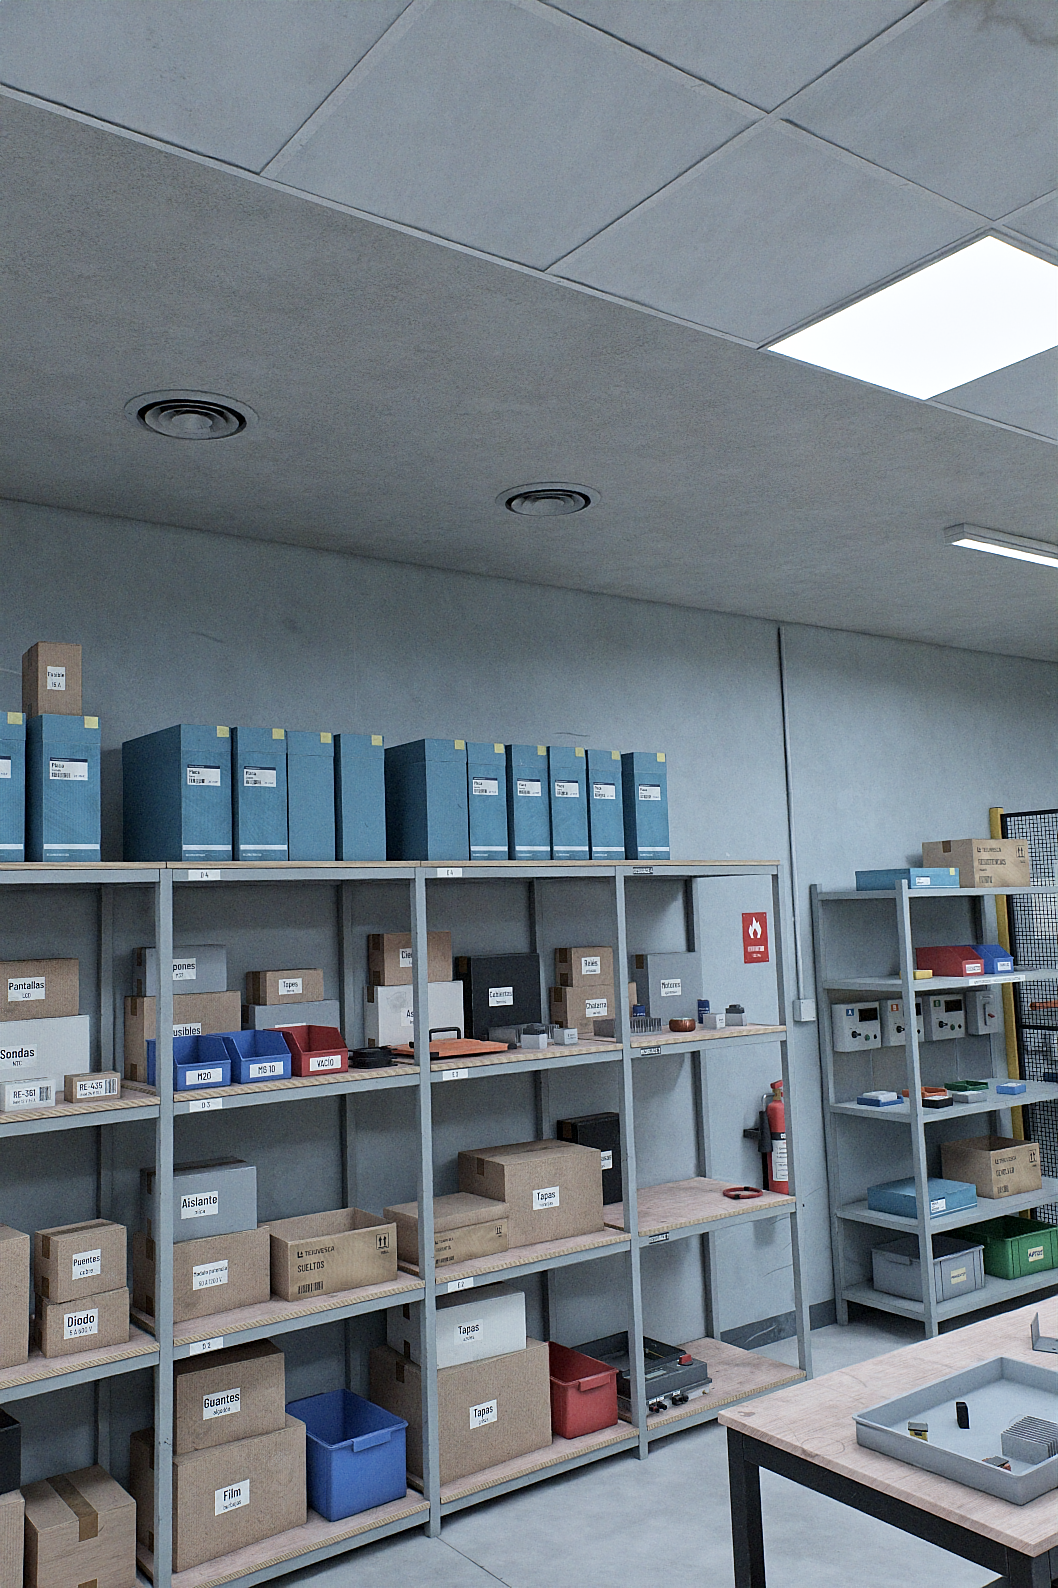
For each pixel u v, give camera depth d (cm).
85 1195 374.6
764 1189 532.4
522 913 475.2
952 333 289.4
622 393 316.3
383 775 391.8
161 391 306.2
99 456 347.8
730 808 543.9
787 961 483.2
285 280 256.1
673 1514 383.5
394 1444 376.9
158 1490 330.4
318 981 407.1
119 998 385.4
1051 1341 267.9
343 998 425.1
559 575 483.5
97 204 228.1
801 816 569.3
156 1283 336.8
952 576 506.1
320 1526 361.9
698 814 532.7
